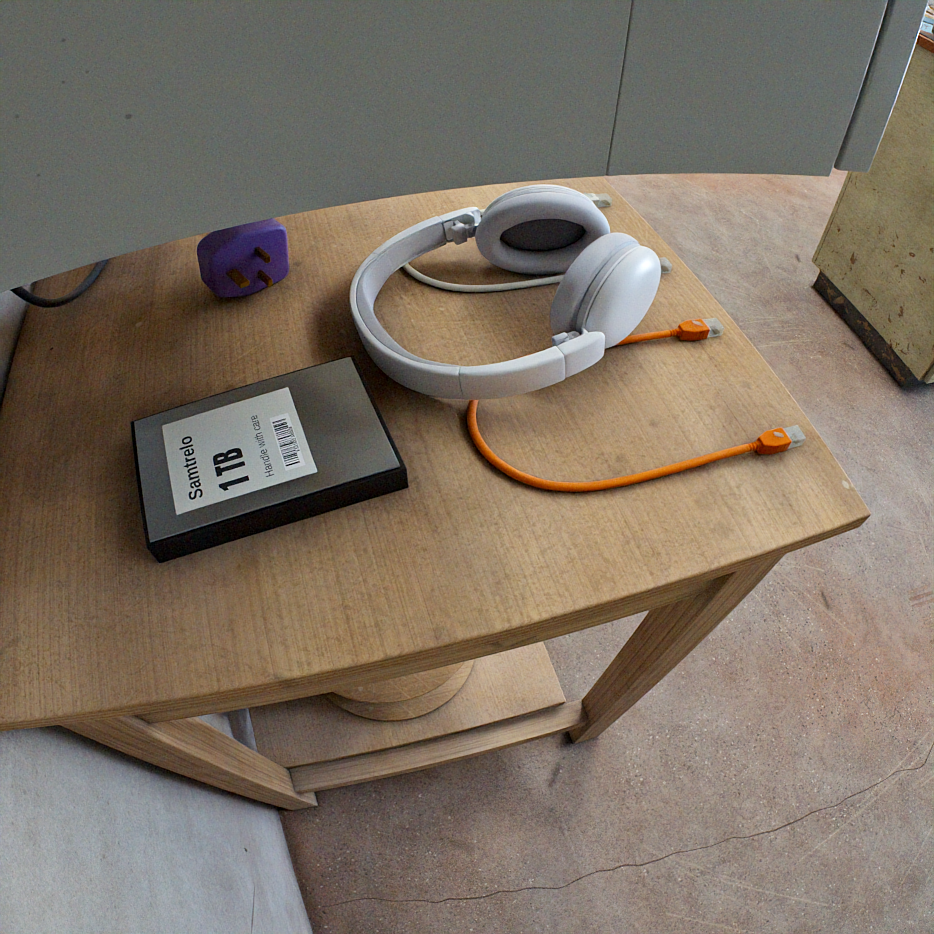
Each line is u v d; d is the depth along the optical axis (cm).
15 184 12.0
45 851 29.6
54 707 28.4
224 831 64.6
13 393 41.5
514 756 99.5
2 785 28.5
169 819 51.1
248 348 43.7
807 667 107.5
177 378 42.1
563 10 12.4
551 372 38.6
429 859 88.9
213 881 54.4
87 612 31.8
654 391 41.8
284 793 75.0
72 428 39.5
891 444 139.6
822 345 159.6
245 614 32.3
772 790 94.1
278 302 46.7
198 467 35.1
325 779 82.2
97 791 40.0
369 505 36.3
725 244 185.9
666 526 35.8
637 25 13.0
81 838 34.7
